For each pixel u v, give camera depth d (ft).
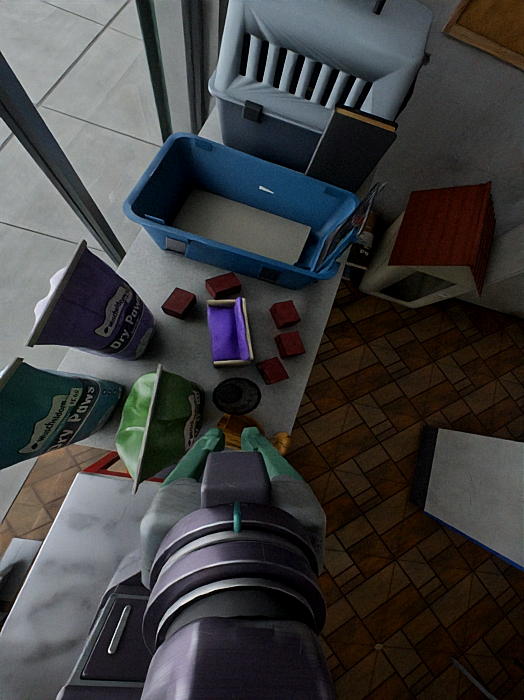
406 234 3.861
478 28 2.397
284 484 0.421
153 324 1.687
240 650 0.195
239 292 2.015
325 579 3.835
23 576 3.198
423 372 4.870
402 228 3.943
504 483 3.166
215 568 0.245
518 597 4.330
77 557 1.509
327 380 4.477
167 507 0.357
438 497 3.860
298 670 0.190
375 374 4.673
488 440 3.528
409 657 3.833
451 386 4.923
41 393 0.968
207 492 0.325
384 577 3.996
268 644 0.201
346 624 3.766
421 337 5.021
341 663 3.654
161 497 0.382
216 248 1.679
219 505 0.327
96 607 1.480
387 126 1.646
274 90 1.754
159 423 0.976
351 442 4.333
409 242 3.804
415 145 3.515
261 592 0.239
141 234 1.974
